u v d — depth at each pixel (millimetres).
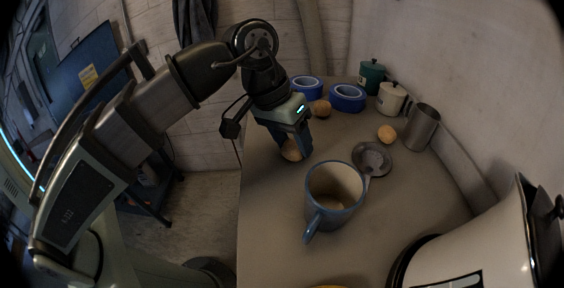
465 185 235
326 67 844
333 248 221
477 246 63
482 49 155
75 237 95
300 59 875
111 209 315
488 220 68
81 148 91
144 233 947
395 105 431
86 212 110
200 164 1382
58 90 554
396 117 460
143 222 1017
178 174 1310
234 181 1368
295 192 300
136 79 788
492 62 139
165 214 1104
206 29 589
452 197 243
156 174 1111
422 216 232
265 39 174
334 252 216
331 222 200
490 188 166
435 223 215
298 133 265
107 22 437
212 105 1013
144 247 859
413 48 383
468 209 210
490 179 173
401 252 191
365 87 547
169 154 1266
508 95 118
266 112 267
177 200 1212
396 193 278
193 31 567
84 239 144
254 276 193
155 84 139
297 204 282
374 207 264
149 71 140
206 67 162
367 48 653
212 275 732
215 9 621
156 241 920
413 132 335
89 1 305
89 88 98
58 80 503
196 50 156
